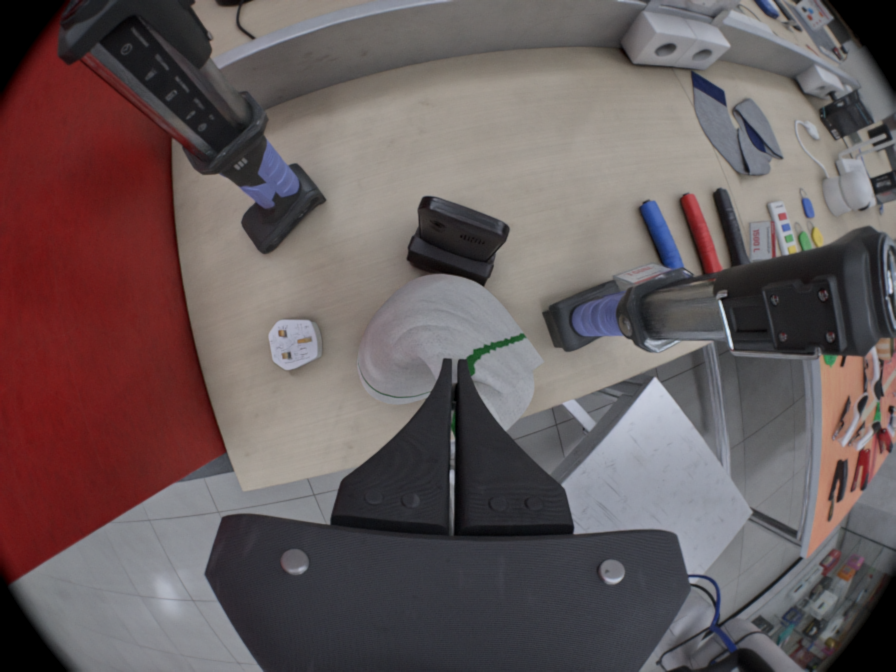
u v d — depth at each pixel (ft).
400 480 0.298
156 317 1.043
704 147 1.386
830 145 1.486
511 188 1.326
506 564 0.213
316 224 1.284
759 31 1.059
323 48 1.040
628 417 1.623
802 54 1.101
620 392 1.815
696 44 1.114
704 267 1.336
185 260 1.251
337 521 0.268
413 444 0.341
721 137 1.386
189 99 0.491
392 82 1.301
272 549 0.207
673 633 0.934
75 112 0.584
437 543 0.226
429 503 0.280
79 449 0.556
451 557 0.217
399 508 0.273
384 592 0.191
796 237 1.426
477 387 0.597
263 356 1.271
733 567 4.558
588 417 3.900
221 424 1.259
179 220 1.248
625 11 1.069
